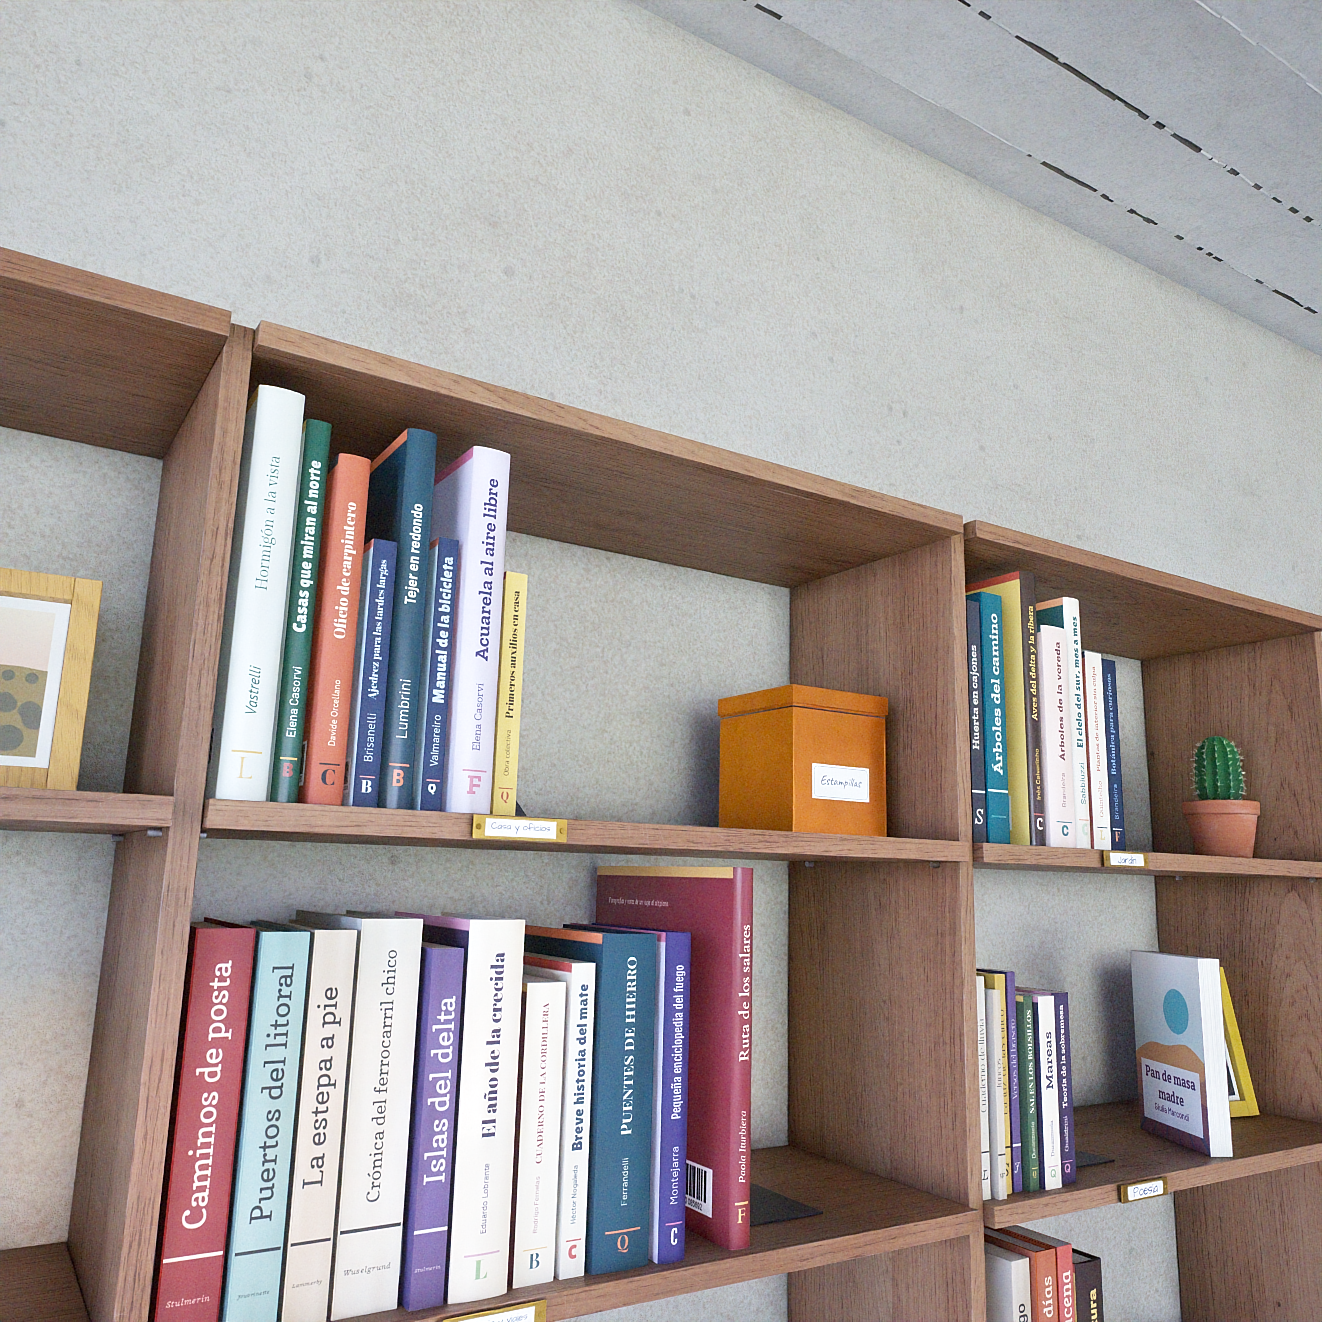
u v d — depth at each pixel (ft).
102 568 2.936
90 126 3.093
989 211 5.278
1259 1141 4.072
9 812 1.997
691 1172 2.888
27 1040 2.684
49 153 3.024
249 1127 2.183
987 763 3.490
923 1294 3.245
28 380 2.573
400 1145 2.355
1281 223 5.538
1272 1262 4.512
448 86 3.748
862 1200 3.176
